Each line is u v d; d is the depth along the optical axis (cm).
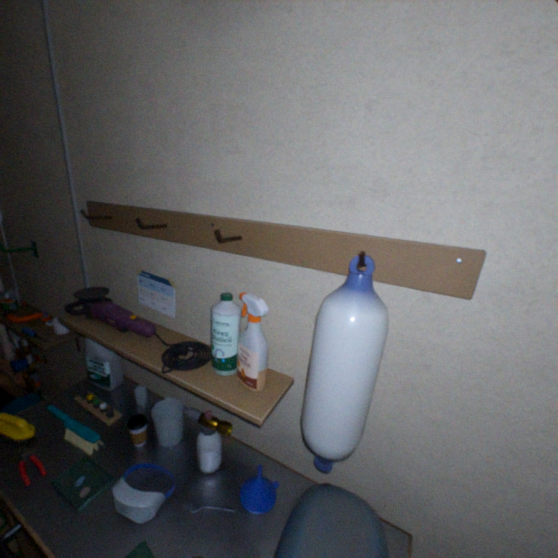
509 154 48.3
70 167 113.3
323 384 58.2
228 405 71.7
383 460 76.7
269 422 94.8
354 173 61.5
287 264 75.7
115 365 123.2
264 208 74.7
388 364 68.9
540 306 51.5
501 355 56.6
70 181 114.4
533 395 55.6
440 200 55.0
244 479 89.8
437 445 68.1
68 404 114.8
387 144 56.9
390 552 73.4
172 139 83.9
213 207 82.9
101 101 94.8
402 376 68.0
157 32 76.8
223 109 73.0
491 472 63.4
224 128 74.3
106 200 107.4
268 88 65.8
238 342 77.4
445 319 60.0
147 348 93.4
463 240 54.8
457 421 64.2
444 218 55.4
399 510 78.4
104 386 123.6
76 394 120.5
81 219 119.5
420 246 56.6
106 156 100.8
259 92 67.1
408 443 71.7
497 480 63.2
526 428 57.7
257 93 67.5
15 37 109.7
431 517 74.0
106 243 114.8
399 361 67.4
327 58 58.2
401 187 57.7
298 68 61.5
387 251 60.0
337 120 60.4
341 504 67.9
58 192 123.1
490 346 57.1
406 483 75.0
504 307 54.3
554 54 42.6
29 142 124.4
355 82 56.8
